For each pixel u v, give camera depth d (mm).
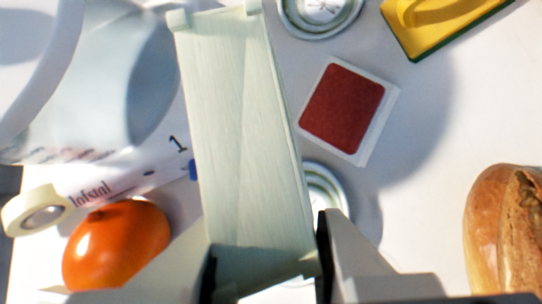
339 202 356
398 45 412
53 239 426
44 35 250
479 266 267
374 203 362
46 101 252
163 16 386
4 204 1430
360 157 357
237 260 101
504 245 263
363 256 100
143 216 360
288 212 107
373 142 375
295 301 348
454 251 333
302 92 418
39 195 396
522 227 265
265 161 110
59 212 418
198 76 113
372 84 375
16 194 1474
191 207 402
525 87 367
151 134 341
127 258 336
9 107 237
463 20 384
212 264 97
